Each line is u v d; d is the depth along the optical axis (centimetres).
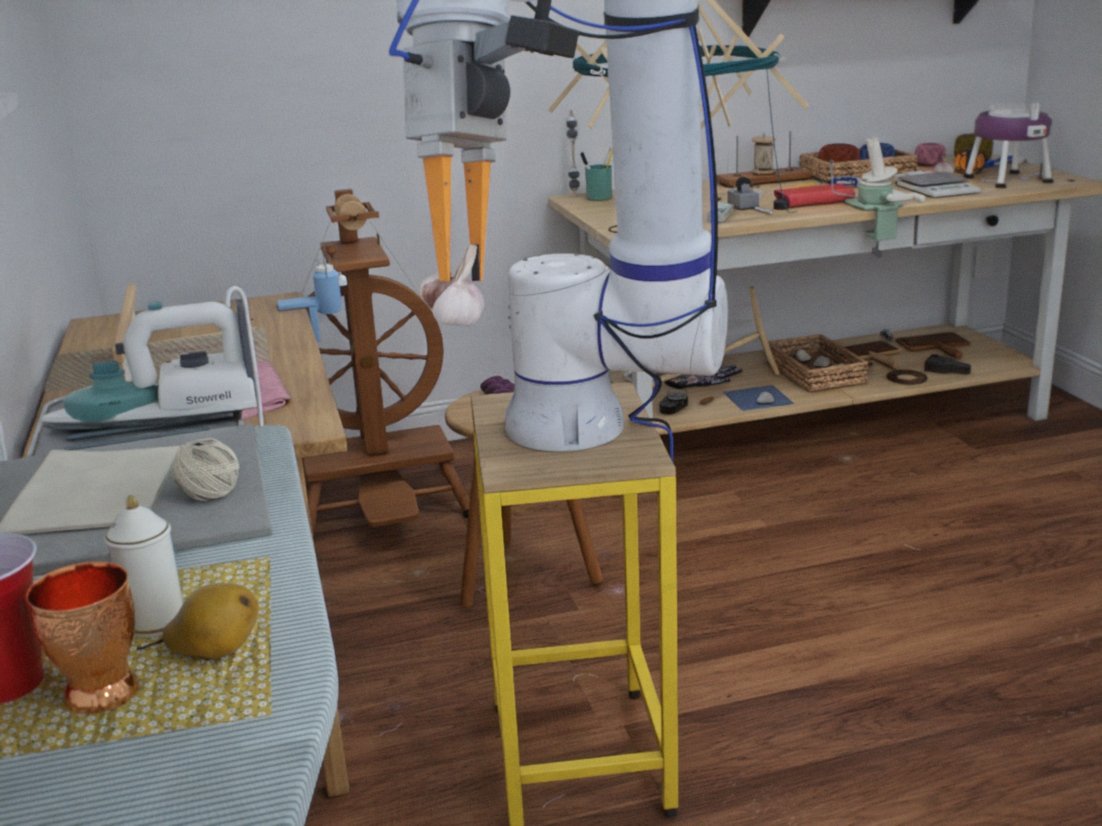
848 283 394.3
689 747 227.9
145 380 155.4
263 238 337.5
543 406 191.2
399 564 300.8
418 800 217.4
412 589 288.9
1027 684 240.9
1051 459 339.8
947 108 381.4
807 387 351.0
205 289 338.1
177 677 98.1
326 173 335.9
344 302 350.4
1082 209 369.3
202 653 98.3
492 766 225.5
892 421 371.2
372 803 217.2
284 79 323.9
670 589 192.3
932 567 286.6
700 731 232.3
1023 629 259.7
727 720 235.2
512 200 353.3
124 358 180.0
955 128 384.8
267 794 83.9
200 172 326.5
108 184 321.1
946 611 268.1
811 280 390.1
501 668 194.2
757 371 369.6
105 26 307.2
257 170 330.5
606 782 219.6
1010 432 359.0
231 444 141.5
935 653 252.9
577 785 219.3
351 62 327.1
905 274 399.0
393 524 321.7
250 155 328.5
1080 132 364.9
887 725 231.1
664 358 182.6
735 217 315.3
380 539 314.0
